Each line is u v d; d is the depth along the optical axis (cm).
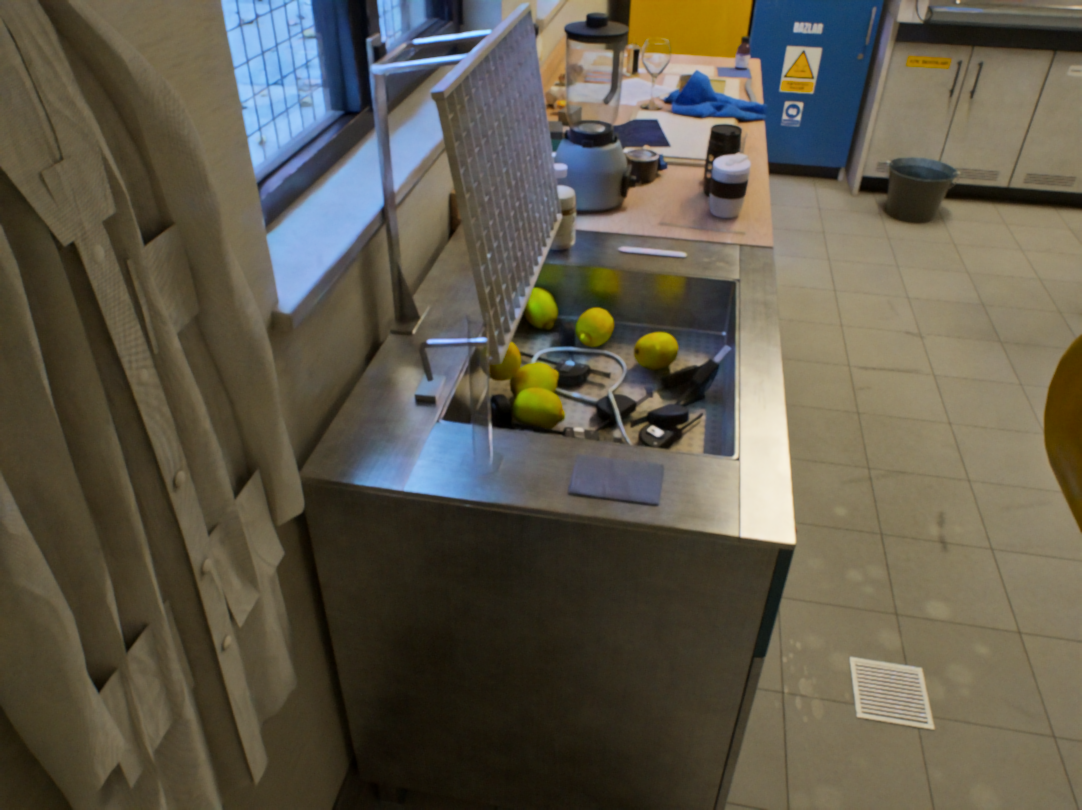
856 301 354.8
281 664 112.9
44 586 63.2
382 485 122.1
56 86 61.0
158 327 75.4
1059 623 218.0
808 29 421.8
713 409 160.2
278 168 145.2
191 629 88.5
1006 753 188.2
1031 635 214.8
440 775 164.8
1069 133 412.5
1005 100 409.3
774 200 441.3
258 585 100.3
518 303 139.7
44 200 59.5
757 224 197.4
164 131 72.4
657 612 126.3
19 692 65.1
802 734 191.4
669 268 178.7
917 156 431.7
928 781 182.7
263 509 101.0
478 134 120.2
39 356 61.6
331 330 137.2
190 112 92.1
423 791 169.6
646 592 124.3
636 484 122.5
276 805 138.5
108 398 70.6
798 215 426.1
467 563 127.8
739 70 305.9
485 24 225.3
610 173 195.7
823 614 219.4
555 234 181.7
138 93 69.2
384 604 137.2
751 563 117.0
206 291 82.1
